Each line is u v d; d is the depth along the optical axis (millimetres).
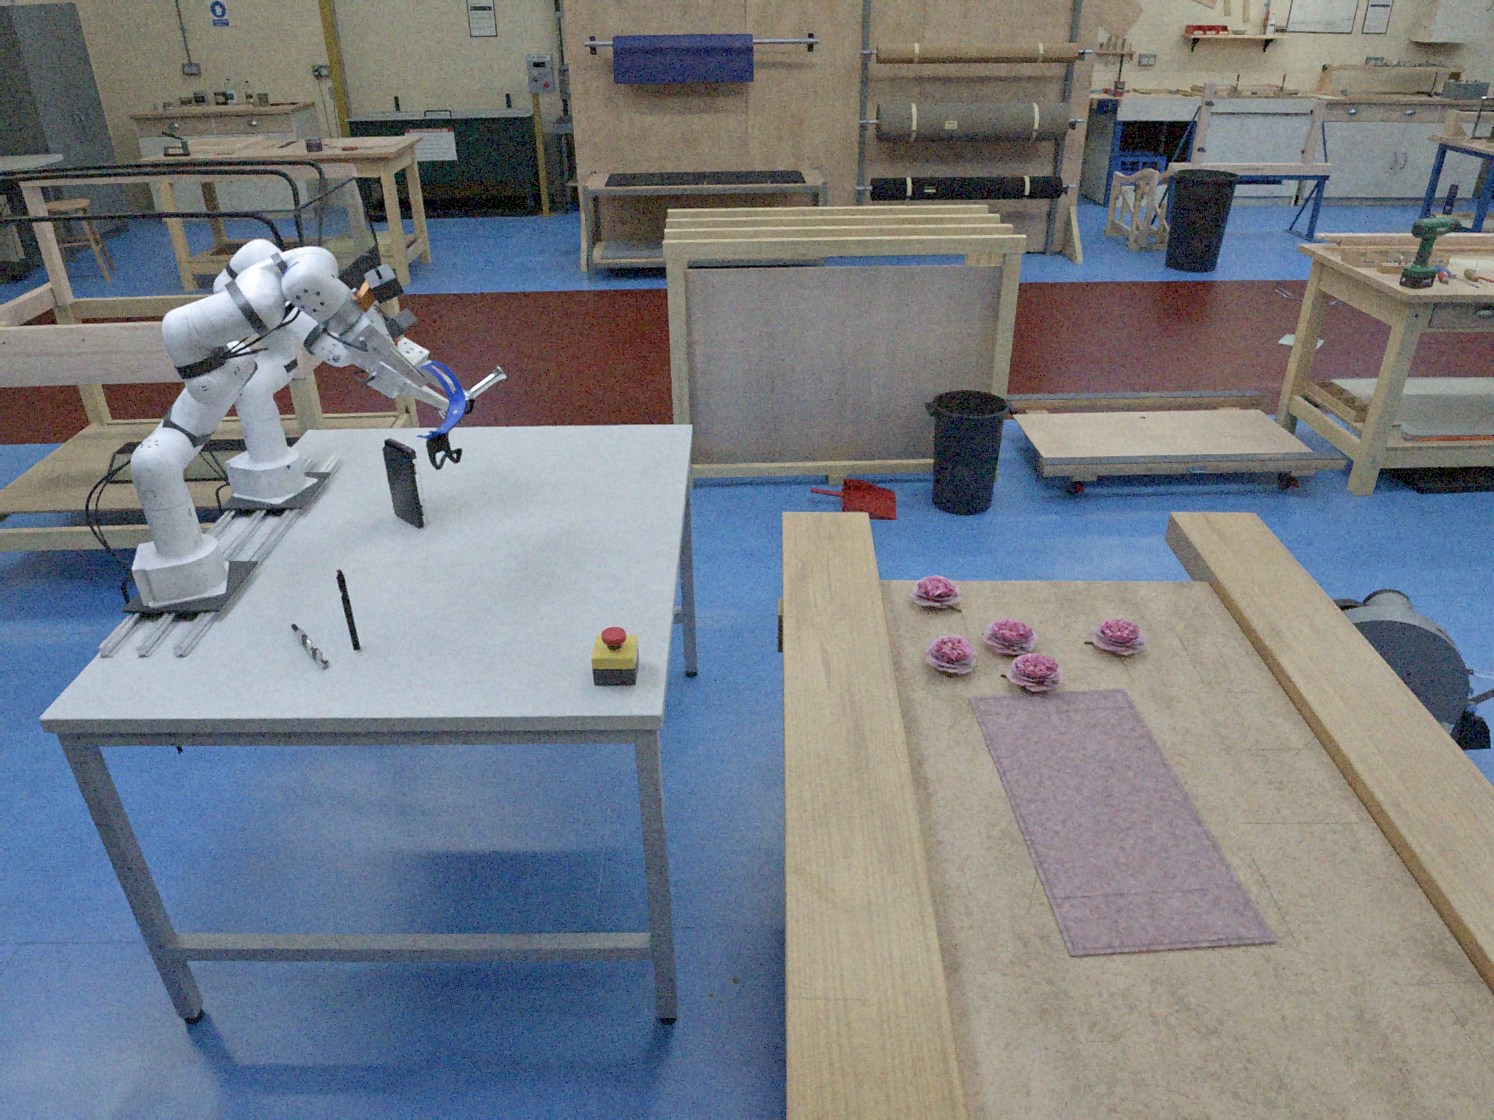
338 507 2246
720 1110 1822
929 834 1544
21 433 4662
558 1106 1830
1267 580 2122
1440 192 9028
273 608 1884
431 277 7043
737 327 3814
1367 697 1772
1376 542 3633
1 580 3487
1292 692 1816
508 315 6207
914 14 6684
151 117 8443
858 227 3789
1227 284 6723
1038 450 4031
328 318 1684
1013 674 1863
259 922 2197
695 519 3835
